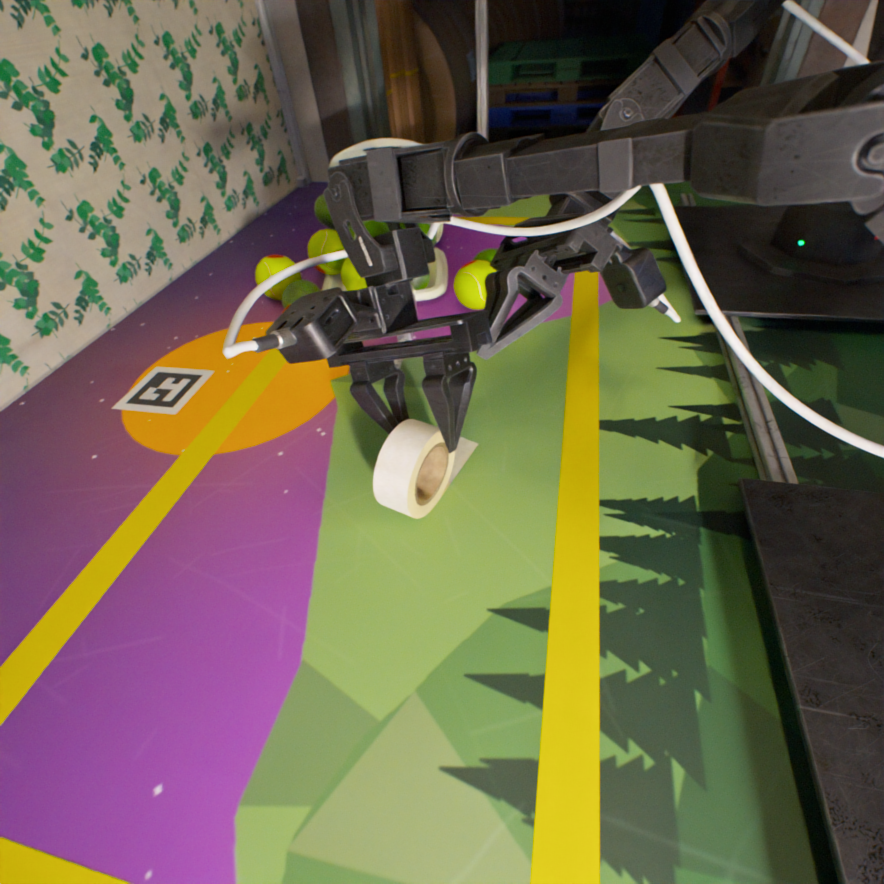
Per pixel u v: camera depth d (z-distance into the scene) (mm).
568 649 350
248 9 956
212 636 376
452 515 443
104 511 476
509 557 408
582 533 419
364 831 283
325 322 306
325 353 308
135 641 377
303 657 359
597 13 6853
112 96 703
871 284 631
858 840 246
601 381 568
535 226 393
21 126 593
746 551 397
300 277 754
